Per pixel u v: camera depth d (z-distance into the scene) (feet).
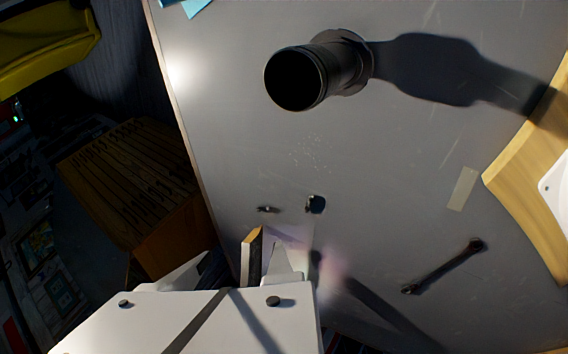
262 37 0.597
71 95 9.634
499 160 0.337
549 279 0.290
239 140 0.986
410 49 0.373
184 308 0.309
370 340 1.413
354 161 0.710
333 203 0.889
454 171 0.482
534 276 0.353
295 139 0.807
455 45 0.282
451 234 0.594
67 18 3.774
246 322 0.252
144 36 4.140
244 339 0.223
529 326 0.403
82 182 4.271
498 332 0.572
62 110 10.354
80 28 4.269
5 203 7.462
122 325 0.284
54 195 4.840
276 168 0.964
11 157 9.685
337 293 1.289
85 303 5.294
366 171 0.703
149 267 4.108
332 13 0.429
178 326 0.267
